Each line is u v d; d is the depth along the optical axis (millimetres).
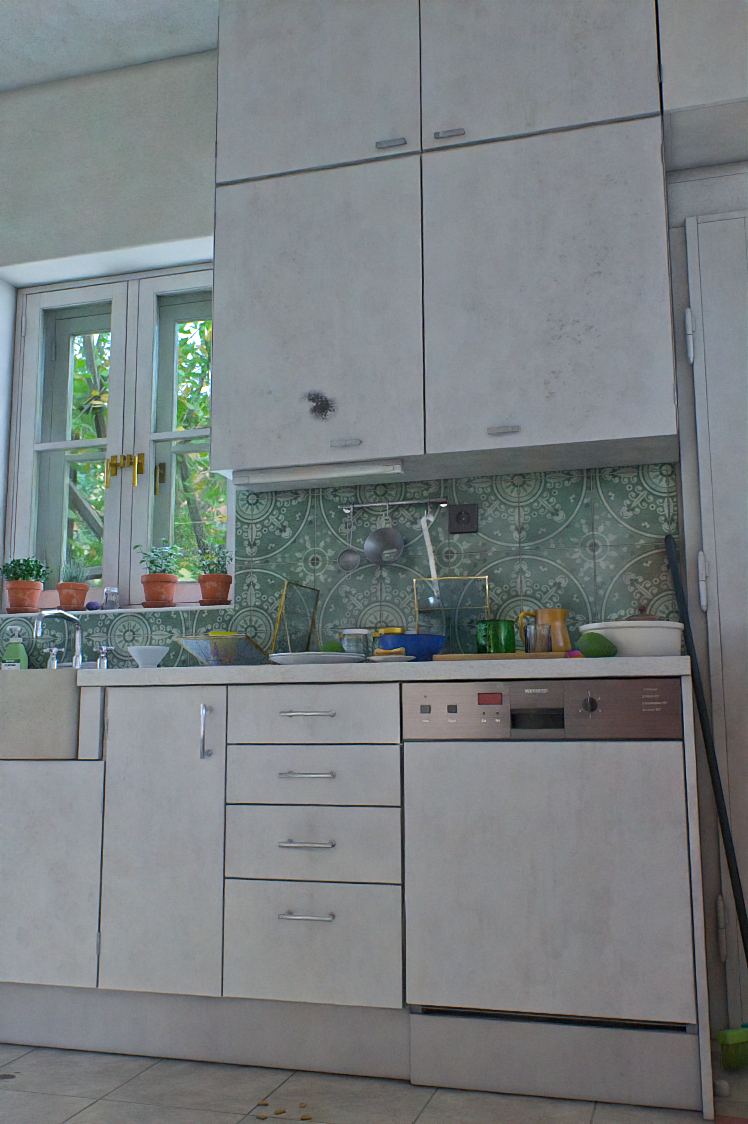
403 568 2975
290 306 2833
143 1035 2451
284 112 2928
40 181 3541
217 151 2971
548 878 2184
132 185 3433
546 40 2737
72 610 3316
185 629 3139
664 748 2158
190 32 3340
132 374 3530
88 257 3469
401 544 2916
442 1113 2076
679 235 2877
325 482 3010
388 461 2750
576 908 2160
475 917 2214
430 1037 2242
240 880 2372
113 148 3476
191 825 2425
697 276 2830
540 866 2192
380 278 2770
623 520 2822
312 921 2312
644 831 2145
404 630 2769
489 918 2206
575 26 2720
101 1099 2169
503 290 2669
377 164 2822
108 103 3509
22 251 3519
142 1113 2086
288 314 2831
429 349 2701
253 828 2382
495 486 2935
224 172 2954
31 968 2485
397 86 2840
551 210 2664
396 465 2742
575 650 2532
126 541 3442
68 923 2476
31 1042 2528
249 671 2419
